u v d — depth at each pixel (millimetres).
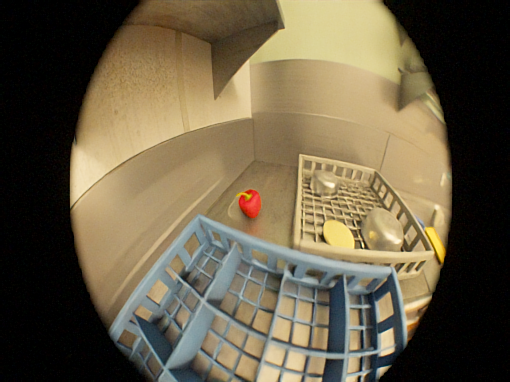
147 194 206
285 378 94
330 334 126
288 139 688
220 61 325
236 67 321
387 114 393
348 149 564
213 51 312
